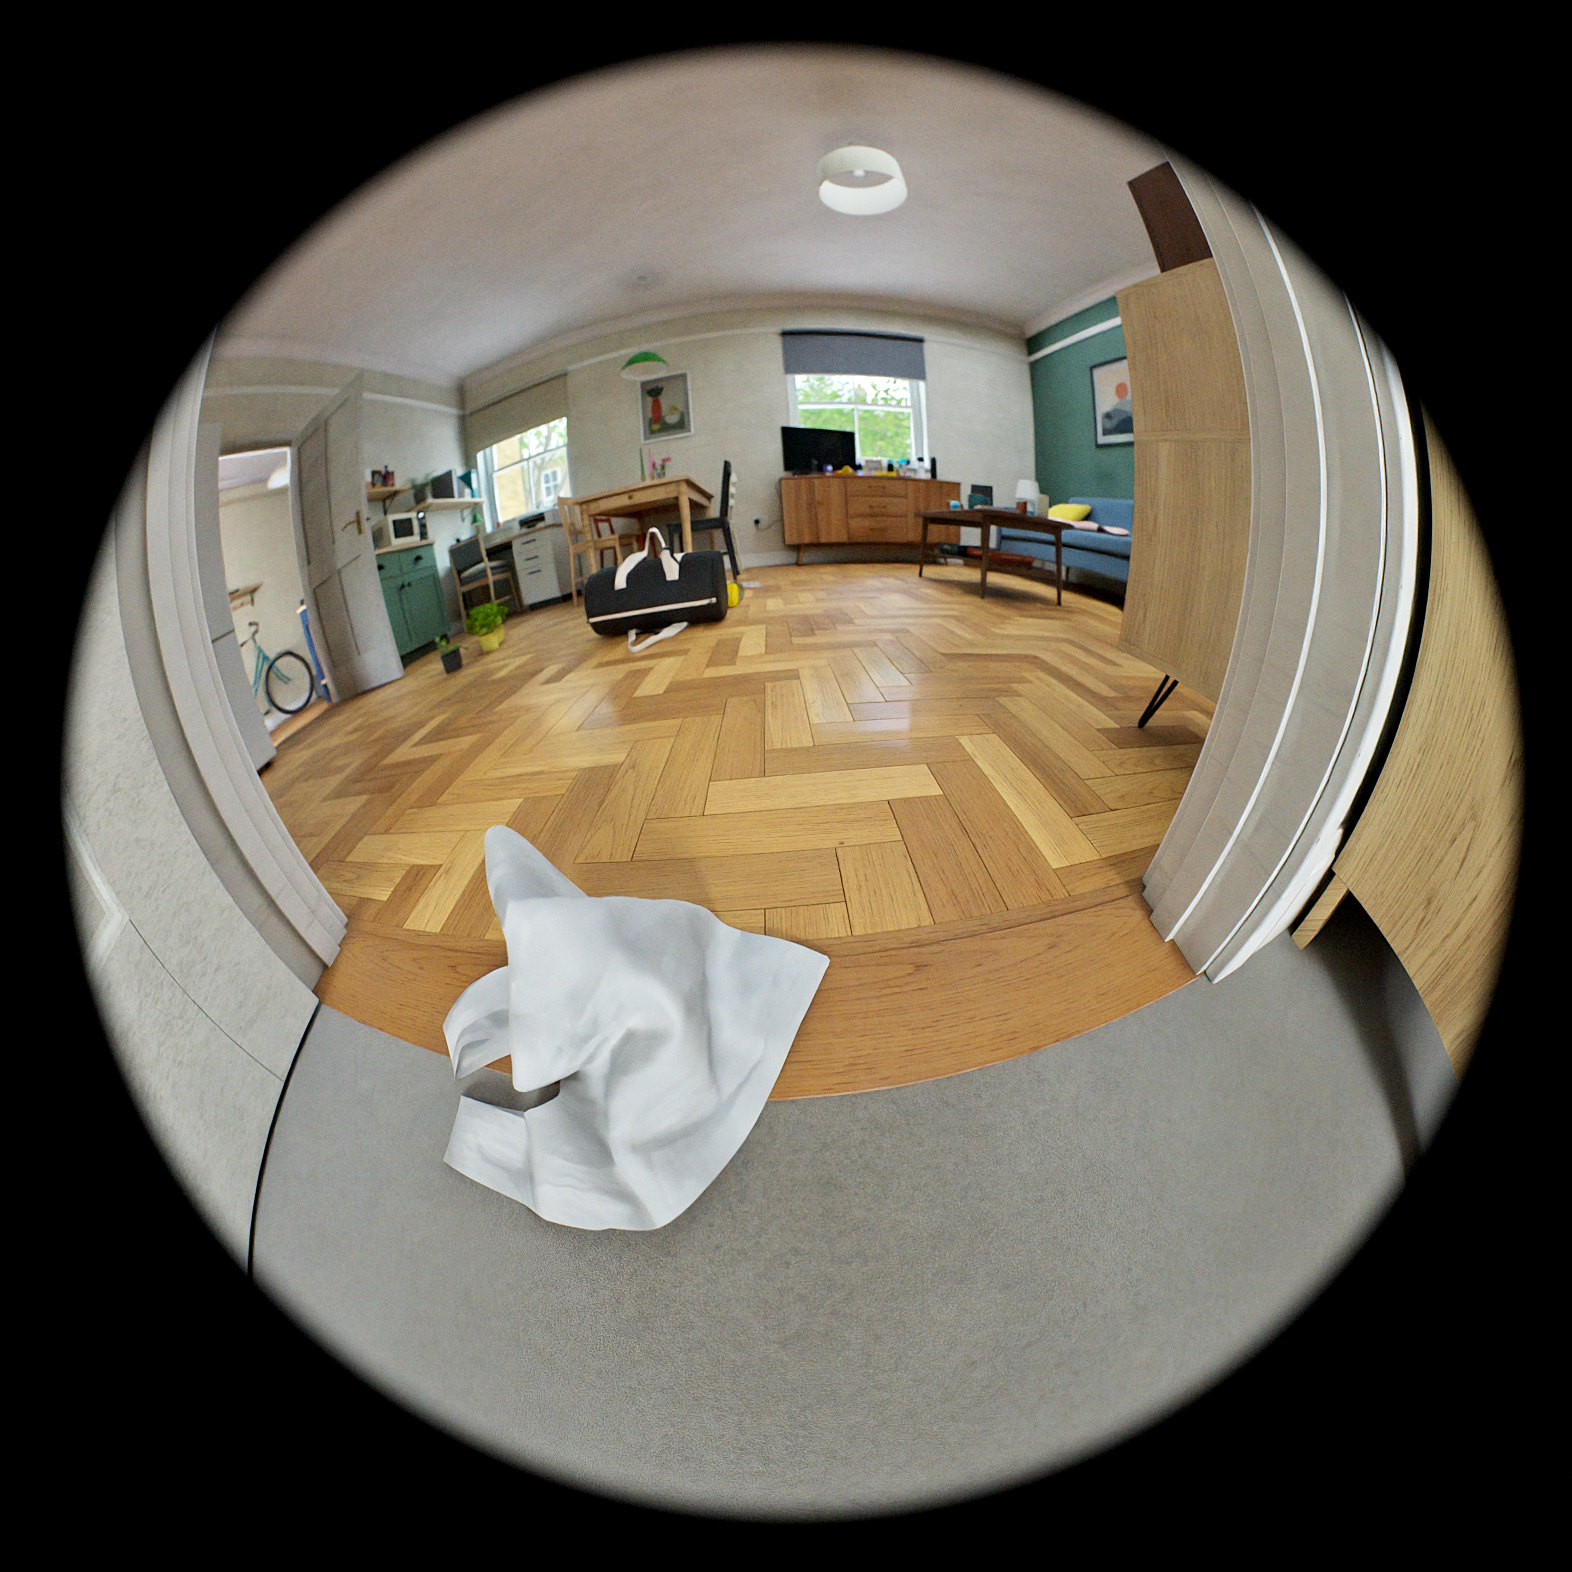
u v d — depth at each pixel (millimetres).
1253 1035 153
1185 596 385
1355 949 137
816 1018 260
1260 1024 156
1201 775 239
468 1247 91
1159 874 282
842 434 2893
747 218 991
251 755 777
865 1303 98
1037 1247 105
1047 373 2260
